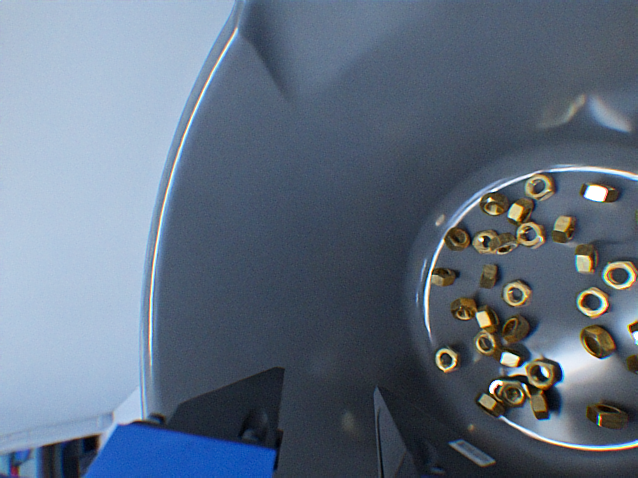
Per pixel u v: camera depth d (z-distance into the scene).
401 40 0.213
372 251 0.346
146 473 0.092
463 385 0.340
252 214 0.276
